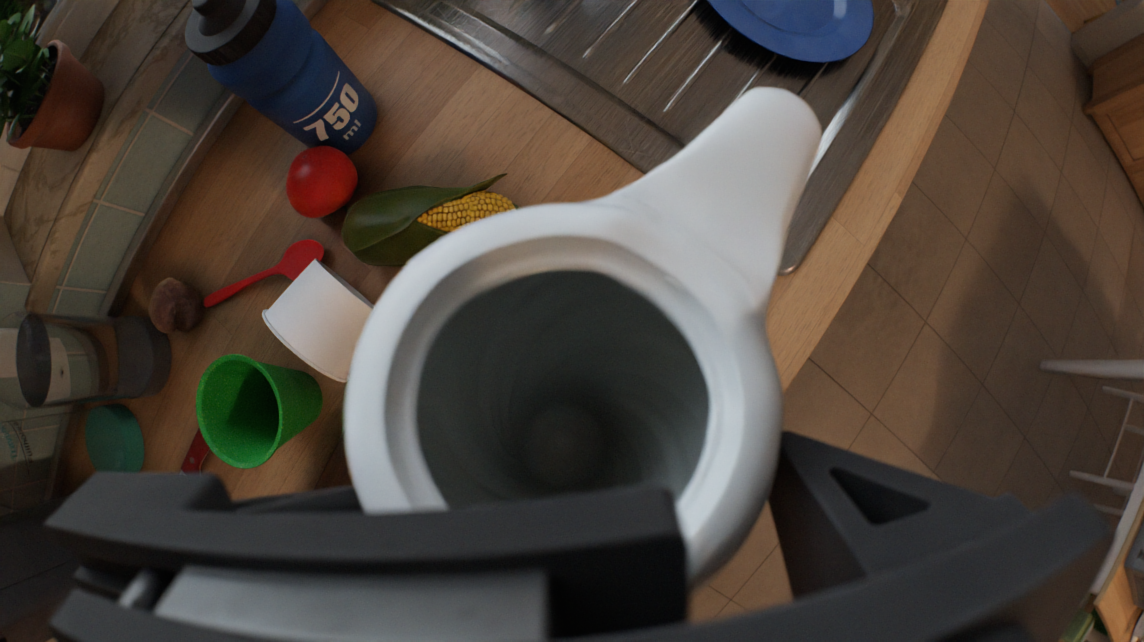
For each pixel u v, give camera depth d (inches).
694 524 2.98
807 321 17.09
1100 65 46.89
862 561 2.35
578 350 5.84
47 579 11.02
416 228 14.96
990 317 52.50
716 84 17.41
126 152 13.86
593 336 5.67
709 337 3.33
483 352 5.44
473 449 5.44
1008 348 52.39
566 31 17.50
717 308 3.29
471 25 17.29
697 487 3.11
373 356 3.20
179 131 15.88
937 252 52.73
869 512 3.06
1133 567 20.81
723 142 3.80
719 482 3.04
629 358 5.60
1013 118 52.90
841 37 16.72
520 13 17.53
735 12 16.75
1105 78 45.10
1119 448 51.69
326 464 16.56
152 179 16.00
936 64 17.21
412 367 3.29
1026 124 52.87
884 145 17.17
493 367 5.60
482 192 15.53
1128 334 52.03
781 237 3.80
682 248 3.52
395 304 3.28
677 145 17.18
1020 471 52.05
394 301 3.29
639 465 5.58
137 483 2.16
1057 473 51.91
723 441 3.15
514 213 3.54
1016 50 53.08
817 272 17.12
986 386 52.35
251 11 9.16
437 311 3.36
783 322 17.10
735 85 17.40
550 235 3.40
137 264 17.03
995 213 52.72
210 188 17.41
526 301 5.27
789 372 17.07
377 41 17.43
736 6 16.79
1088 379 52.08
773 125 3.66
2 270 10.58
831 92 17.37
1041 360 52.28
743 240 3.83
